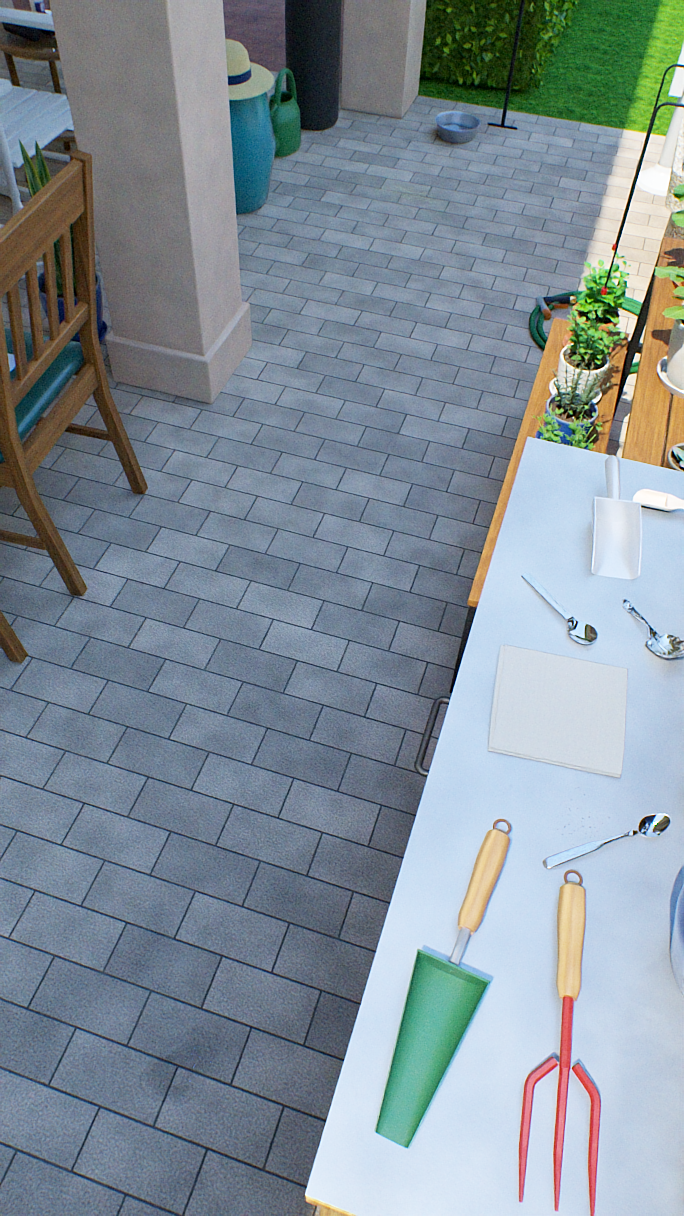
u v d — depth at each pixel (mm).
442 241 3405
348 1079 772
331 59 3788
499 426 2705
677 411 1774
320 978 1654
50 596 2216
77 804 1860
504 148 3948
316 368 2860
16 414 1955
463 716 1014
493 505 2482
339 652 2137
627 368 2497
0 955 1660
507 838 896
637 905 880
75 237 1885
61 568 2144
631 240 3462
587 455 1313
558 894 884
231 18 4871
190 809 1862
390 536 2391
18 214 1605
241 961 1668
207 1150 1472
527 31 4125
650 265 3346
